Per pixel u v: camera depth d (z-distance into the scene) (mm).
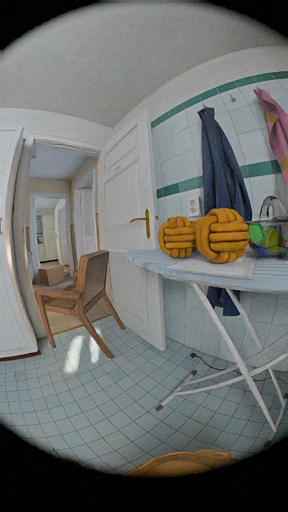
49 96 698
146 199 896
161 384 578
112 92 924
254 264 239
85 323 811
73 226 2946
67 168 2425
